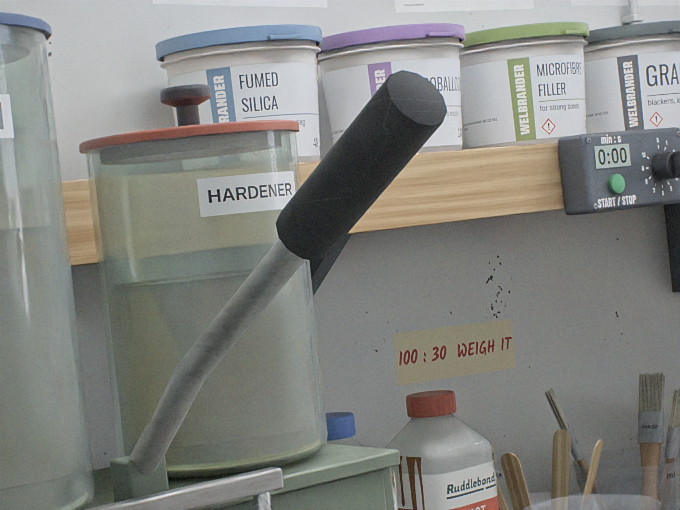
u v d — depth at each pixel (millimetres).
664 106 1537
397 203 1248
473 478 1373
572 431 1562
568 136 1353
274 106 1239
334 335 1460
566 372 1649
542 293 1633
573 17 1680
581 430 1660
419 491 1363
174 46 1244
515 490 1438
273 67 1237
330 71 1360
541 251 1634
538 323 1627
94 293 1305
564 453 1526
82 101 1306
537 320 1626
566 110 1445
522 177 1336
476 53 1447
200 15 1383
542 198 1350
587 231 1679
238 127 916
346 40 1334
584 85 1476
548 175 1356
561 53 1440
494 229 1594
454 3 1572
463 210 1292
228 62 1231
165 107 1357
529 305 1620
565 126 1445
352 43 1331
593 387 1674
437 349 1538
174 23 1366
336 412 1338
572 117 1451
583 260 1673
